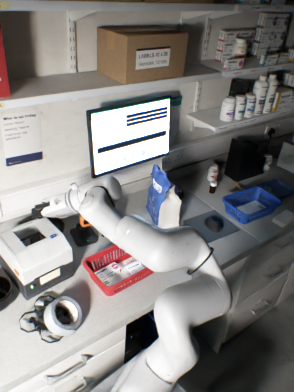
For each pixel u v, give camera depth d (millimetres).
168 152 1656
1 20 1114
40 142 1396
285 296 2316
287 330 2276
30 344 1071
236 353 2111
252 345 2164
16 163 1377
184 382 1938
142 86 1292
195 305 634
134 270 1328
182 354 618
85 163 1582
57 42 1251
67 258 1246
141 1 1167
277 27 1797
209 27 1622
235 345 2156
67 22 1232
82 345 1100
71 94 1137
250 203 1820
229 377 1982
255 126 2191
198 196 1849
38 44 1216
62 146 1468
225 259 1456
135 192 1837
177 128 1829
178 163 1887
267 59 1676
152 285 1307
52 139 1424
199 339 2172
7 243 1195
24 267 1141
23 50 1196
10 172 1382
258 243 1559
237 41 1613
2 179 1376
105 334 1150
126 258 1415
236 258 1482
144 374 697
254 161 1998
